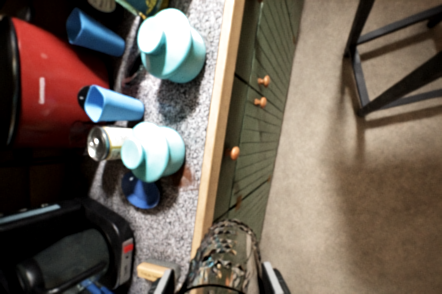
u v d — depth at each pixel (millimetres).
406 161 889
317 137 1071
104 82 451
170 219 403
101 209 485
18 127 344
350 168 1000
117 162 487
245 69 480
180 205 387
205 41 341
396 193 912
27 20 367
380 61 920
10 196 535
